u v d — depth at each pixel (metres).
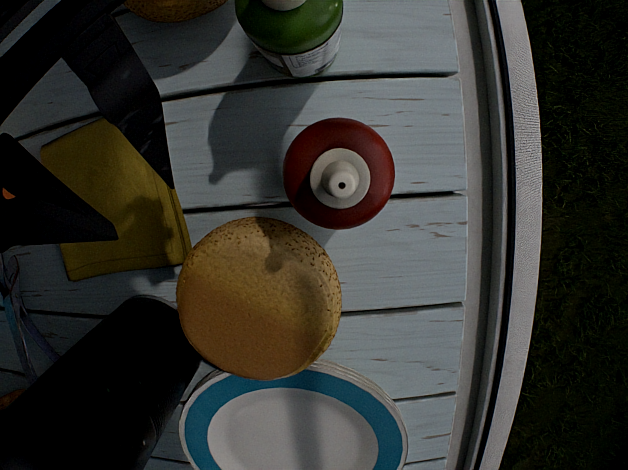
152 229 0.327
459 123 0.305
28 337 0.366
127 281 0.343
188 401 0.330
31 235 0.122
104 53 0.097
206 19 0.293
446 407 0.360
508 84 0.374
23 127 0.314
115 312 0.306
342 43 0.295
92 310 0.351
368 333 0.344
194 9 0.242
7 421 0.172
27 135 0.325
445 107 0.303
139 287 0.343
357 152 0.191
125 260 0.332
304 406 0.341
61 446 0.214
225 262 0.259
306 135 0.195
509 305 0.421
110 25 0.091
